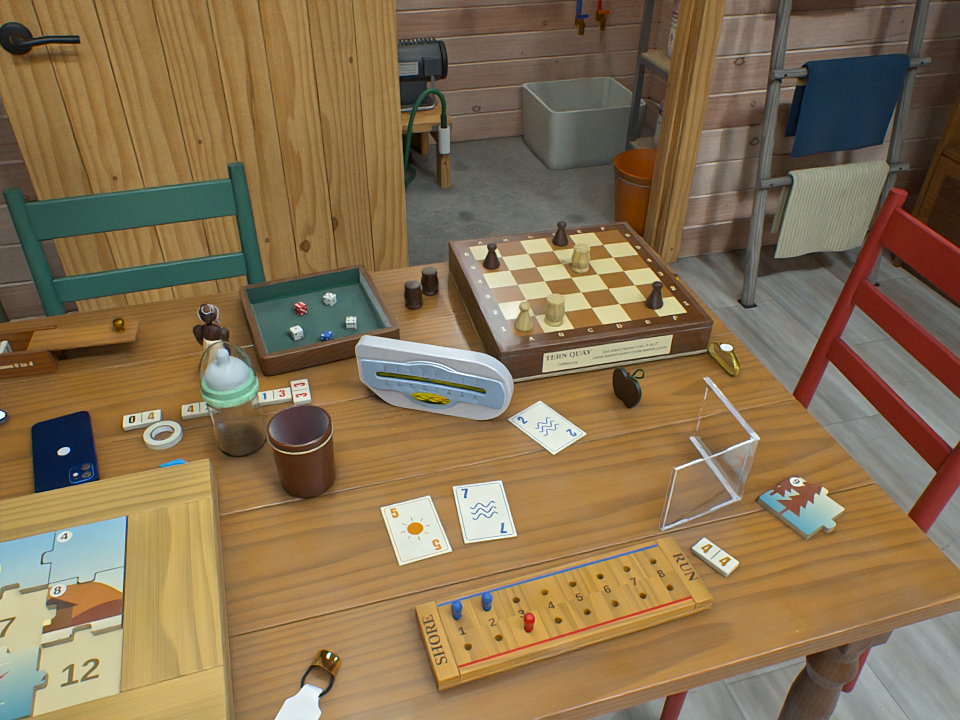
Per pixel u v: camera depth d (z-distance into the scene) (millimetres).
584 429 1047
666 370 1153
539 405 1083
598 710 751
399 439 1028
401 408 1077
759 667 798
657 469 989
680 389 1117
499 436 1034
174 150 1941
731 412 923
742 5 2379
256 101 1976
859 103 2402
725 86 2528
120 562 805
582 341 1107
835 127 2434
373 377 1055
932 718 1498
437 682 737
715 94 2540
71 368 1141
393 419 1059
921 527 1241
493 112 3755
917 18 2373
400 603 826
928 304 2673
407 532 900
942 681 1560
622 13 3645
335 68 2031
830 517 917
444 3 3391
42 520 849
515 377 1115
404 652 780
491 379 1009
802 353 2439
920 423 1243
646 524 916
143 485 892
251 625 802
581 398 1099
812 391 1501
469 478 972
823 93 2343
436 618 786
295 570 858
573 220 3144
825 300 2686
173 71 1842
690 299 1194
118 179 1911
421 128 3173
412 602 827
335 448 1013
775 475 983
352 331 1210
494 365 1005
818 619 816
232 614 813
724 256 2923
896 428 1290
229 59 1890
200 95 1901
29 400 1082
